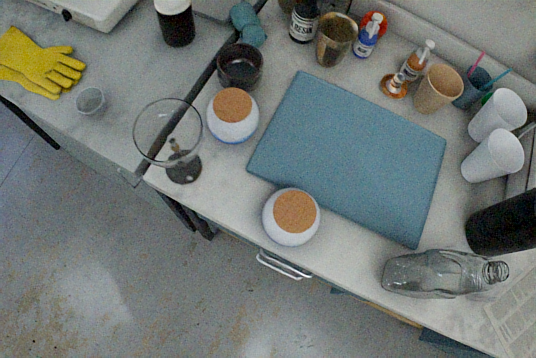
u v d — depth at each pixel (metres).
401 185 0.662
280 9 0.792
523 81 0.704
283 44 0.756
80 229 1.452
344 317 1.420
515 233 0.500
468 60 0.744
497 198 0.675
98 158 0.961
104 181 1.534
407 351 1.384
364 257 0.615
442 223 0.647
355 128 0.695
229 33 0.756
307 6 0.663
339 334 1.395
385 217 0.638
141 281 1.405
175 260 1.447
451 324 0.582
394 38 0.792
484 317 0.590
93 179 1.532
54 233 1.434
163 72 0.710
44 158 1.544
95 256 1.420
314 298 1.439
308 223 0.540
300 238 0.549
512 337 0.578
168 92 0.695
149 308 1.371
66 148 1.216
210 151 0.659
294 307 1.421
